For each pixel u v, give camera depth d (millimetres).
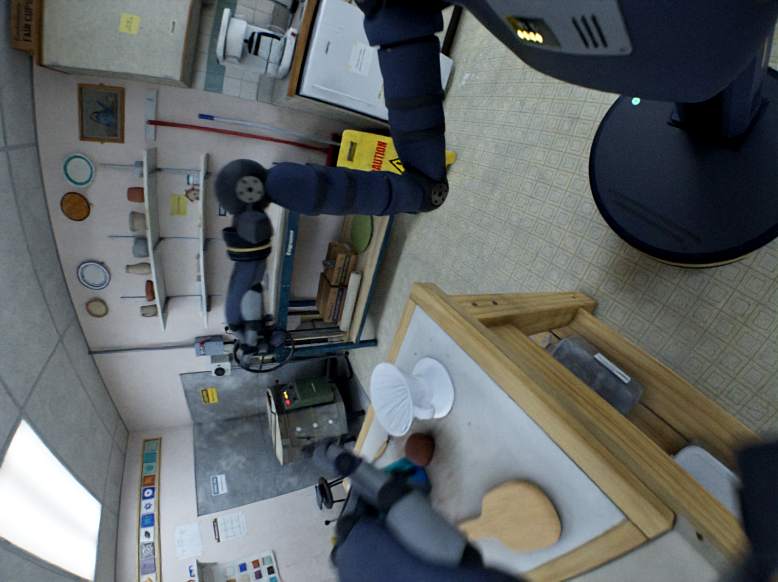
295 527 2067
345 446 2947
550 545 249
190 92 1263
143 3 745
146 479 1903
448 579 84
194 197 1451
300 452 2164
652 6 100
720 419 440
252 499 2145
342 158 1302
